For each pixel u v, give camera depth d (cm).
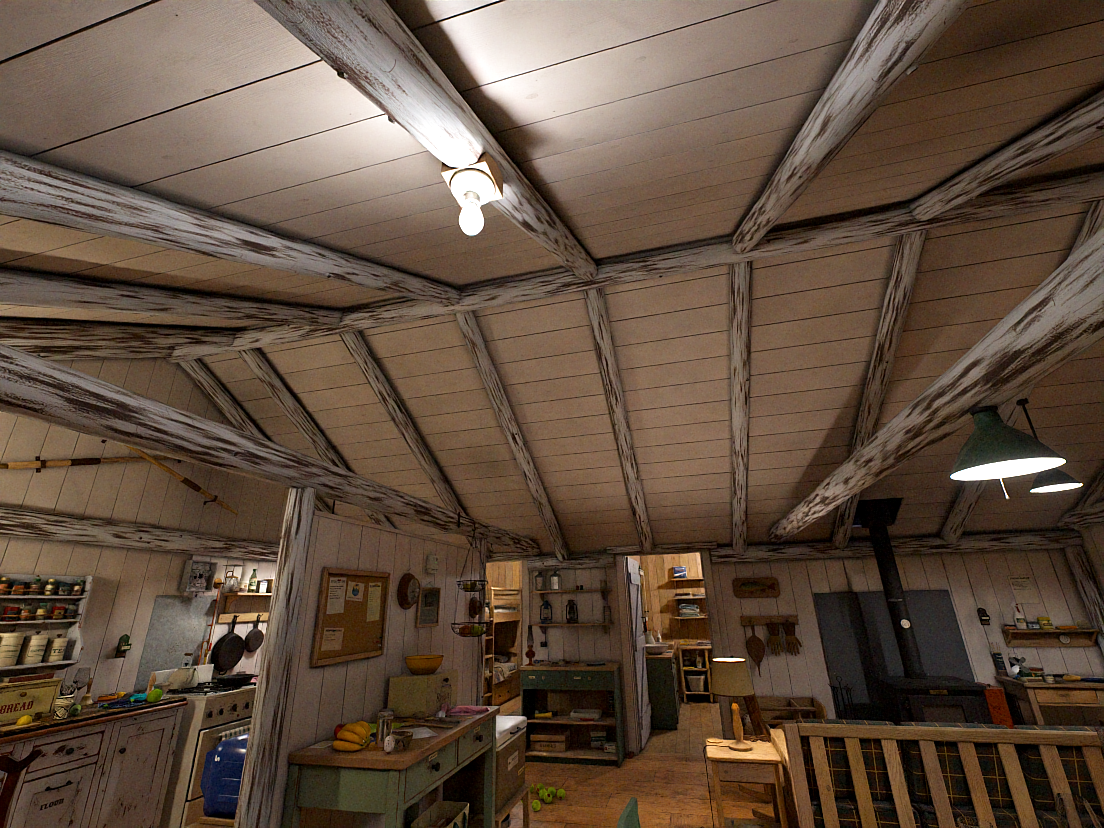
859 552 505.8
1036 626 451.4
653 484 492.2
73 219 123.3
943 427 173.8
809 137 147.1
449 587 370.0
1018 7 113.2
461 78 110.0
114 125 109.2
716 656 517.3
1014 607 463.0
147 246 187.0
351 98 111.6
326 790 204.2
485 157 121.7
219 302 272.9
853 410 405.1
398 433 478.1
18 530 302.7
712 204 238.7
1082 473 427.0
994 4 110.7
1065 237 299.9
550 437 461.2
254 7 82.4
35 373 137.5
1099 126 165.1
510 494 526.0
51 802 271.8
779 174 183.0
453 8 88.9
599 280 329.2
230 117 112.3
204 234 155.6
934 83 144.9
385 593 289.3
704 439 443.6
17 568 309.6
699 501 503.2
